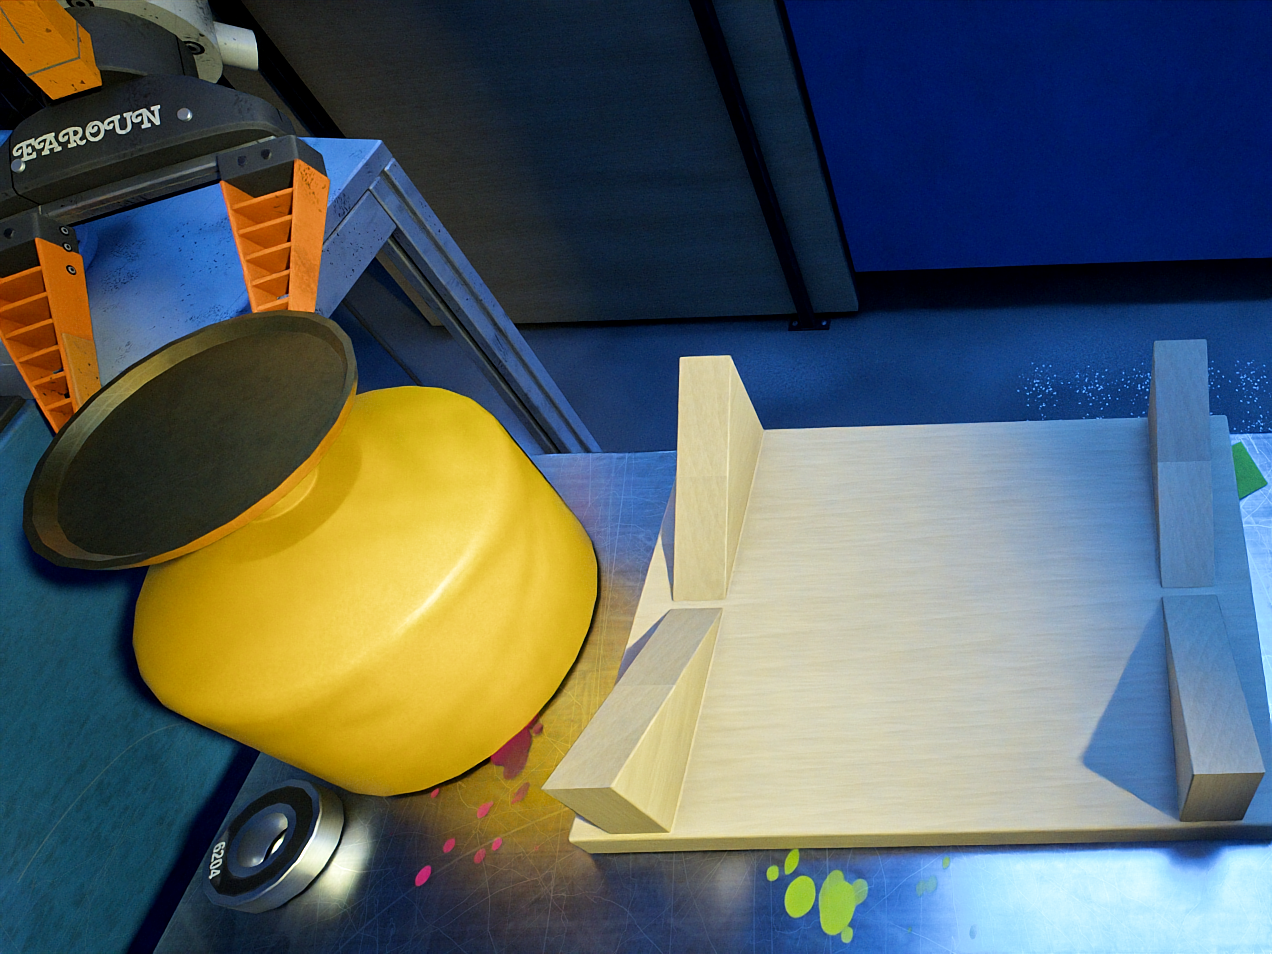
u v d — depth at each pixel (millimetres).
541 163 1531
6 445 386
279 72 1377
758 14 1333
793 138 1497
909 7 1332
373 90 1428
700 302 1784
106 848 422
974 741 372
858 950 346
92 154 391
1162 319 1792
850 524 436
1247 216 1638
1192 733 324
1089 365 1728
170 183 407
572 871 367
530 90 1426
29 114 1875
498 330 893
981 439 463
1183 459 415
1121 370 1718
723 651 399
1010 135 1503
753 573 422
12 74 1845
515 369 911
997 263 1721
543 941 353
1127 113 1473
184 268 656
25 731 391
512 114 1459
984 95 1445
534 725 404
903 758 369
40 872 395
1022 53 1390
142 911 437
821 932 350
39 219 392
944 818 354
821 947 347
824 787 363
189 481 300
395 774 371
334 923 360
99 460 307
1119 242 1684
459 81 1415
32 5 363
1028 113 1471
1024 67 1408
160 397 322
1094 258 1714
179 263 659
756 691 388
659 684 361
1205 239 1680
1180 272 1868
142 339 615
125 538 288
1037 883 358
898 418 1669
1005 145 1518
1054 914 351
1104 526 430
